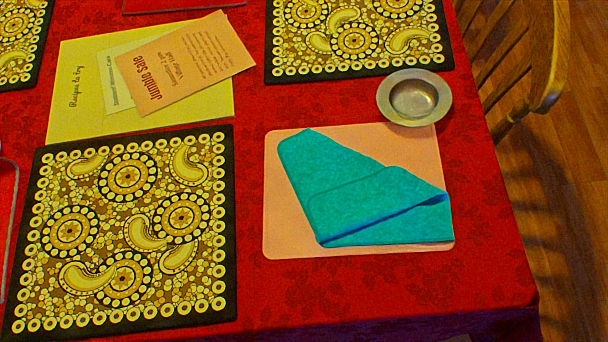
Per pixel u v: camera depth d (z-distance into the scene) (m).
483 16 1.883
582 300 1.372
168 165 0.805
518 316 0.727
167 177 0.795
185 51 0.915
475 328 0.812
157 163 0.809
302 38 0.906
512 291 0.665
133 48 0.932
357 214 0.723
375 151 0.783
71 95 0.894
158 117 0.853
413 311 0.665
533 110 0.765
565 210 1.497
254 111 0.845
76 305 0.710
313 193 0.753
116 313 0.699
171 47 0.922
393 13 0.913
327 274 0.699
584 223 1.473
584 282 1.394
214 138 0.822
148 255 0.735
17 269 0.745
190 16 0.965
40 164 0.830
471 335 0.938
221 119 0.843
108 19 0.982
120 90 0.888
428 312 0.663
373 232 0.717
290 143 0.802
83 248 0.751
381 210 0.720
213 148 0.813
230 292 0.696
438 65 0.847
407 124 0.774
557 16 0.757
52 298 0.718
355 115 0.821
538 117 1.656
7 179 0.825
